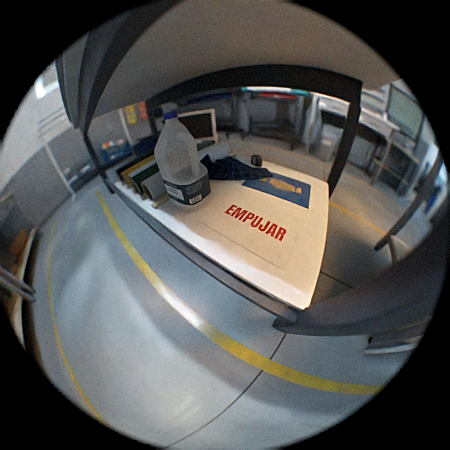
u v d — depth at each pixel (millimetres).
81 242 722
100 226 824
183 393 211
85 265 584
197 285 525
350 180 1051
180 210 514
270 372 259
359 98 197
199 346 355
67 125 853
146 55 165
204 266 376
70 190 1401
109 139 1684
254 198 530
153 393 190
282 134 1992
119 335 349
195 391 221
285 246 368
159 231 478
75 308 381
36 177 710
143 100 891
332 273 477
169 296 493
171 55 216
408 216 229
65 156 1096
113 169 1807
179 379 255
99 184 1462
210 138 1359
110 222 842
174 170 395
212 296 490
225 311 446
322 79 252
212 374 275
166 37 104
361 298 90
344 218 692
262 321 404
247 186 586
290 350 305
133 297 481
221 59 313
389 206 728
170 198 522
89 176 1674
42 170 782
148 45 115
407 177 647
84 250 668
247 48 205
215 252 380
